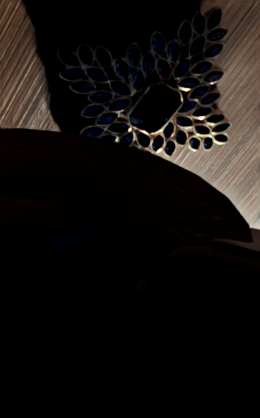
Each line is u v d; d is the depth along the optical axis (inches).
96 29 6.98
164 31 7.14
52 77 7.38
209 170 8.96
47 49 7.07
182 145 8.19
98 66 7.12
